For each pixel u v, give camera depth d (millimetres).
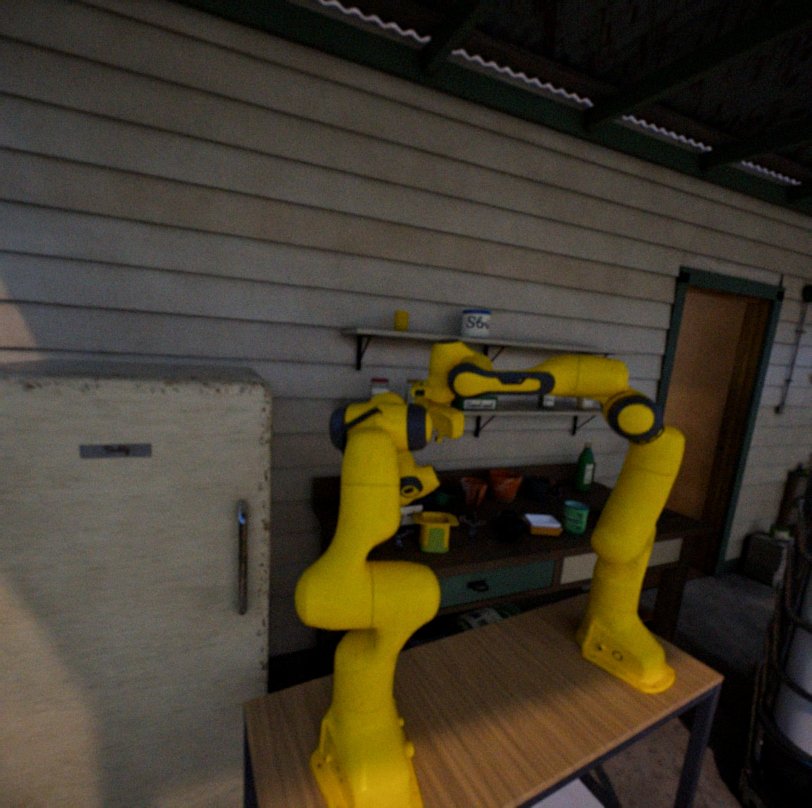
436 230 1689
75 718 885
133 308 1348
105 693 899
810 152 2111
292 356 1566
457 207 1709
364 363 1675
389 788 631
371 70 1486
